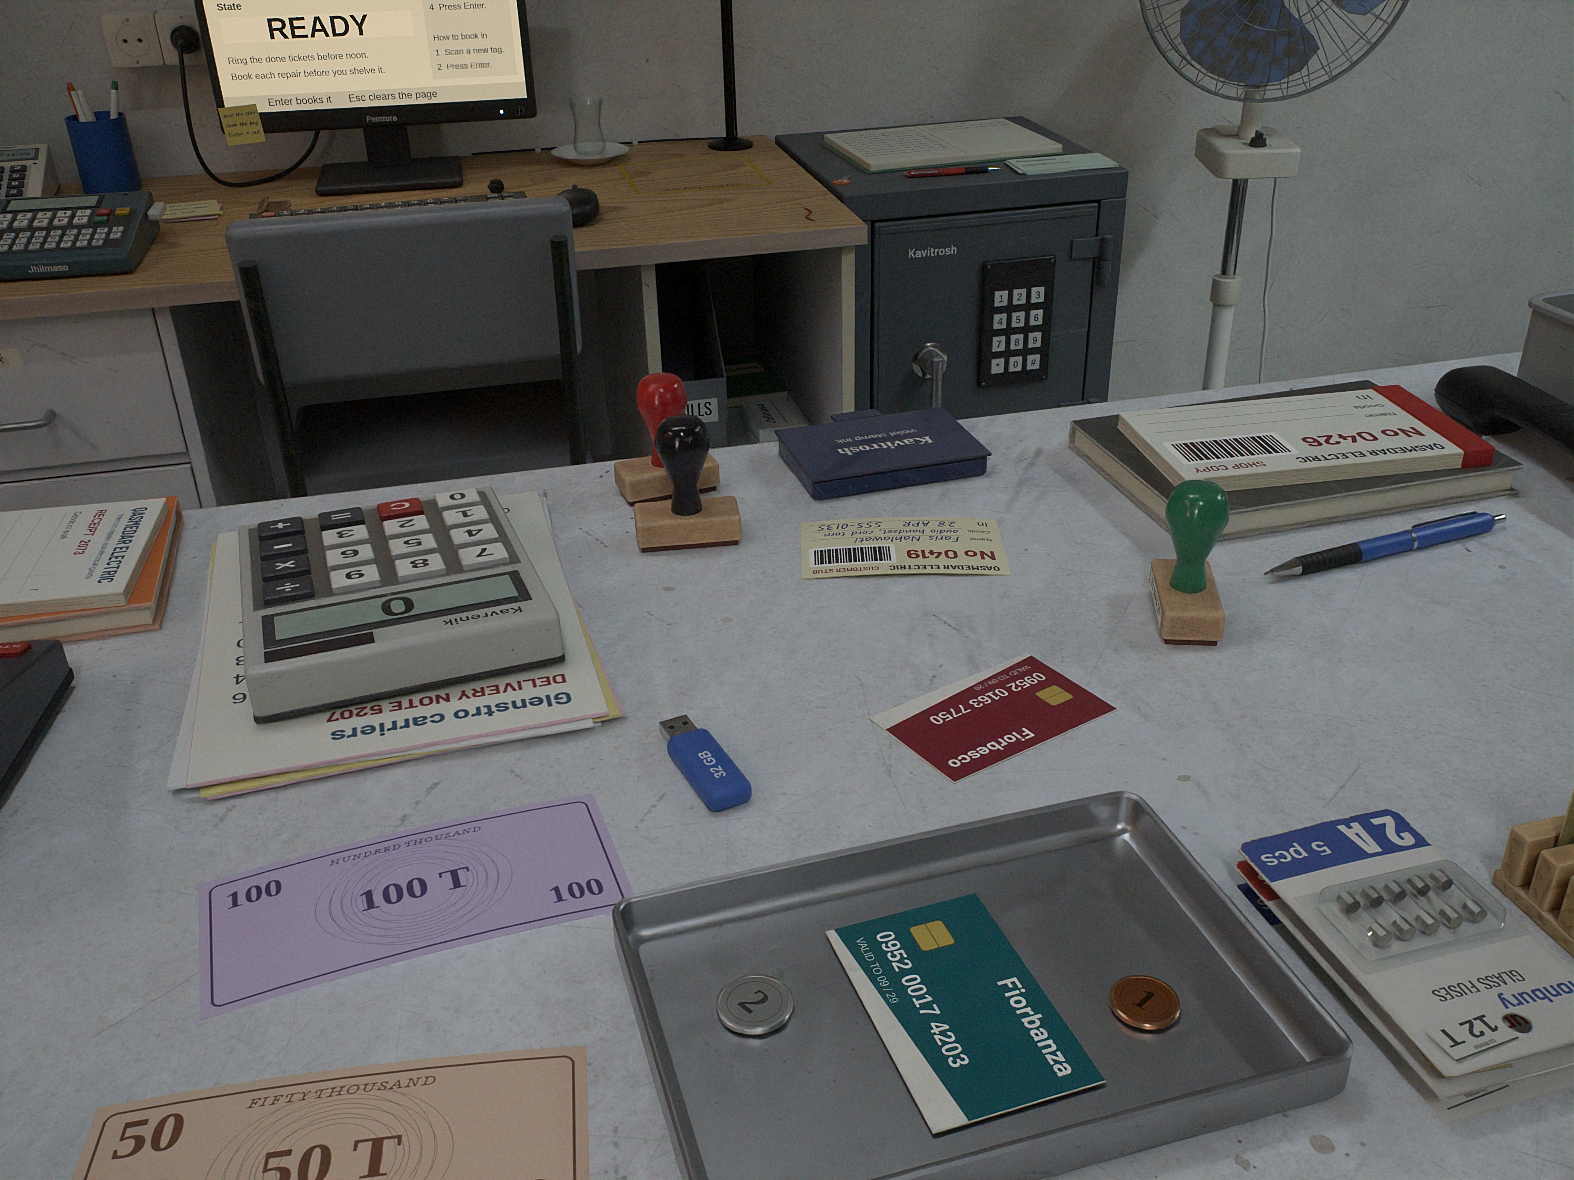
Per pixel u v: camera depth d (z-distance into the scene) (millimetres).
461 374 2371
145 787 562
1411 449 750
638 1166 403
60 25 2031
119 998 464
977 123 2292
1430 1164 399
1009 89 2393
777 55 2278
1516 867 484
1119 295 2617
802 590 686
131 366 1729
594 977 467
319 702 584
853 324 1924
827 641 645
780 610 670
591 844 524
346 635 593
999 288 2092
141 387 1743
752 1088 422
